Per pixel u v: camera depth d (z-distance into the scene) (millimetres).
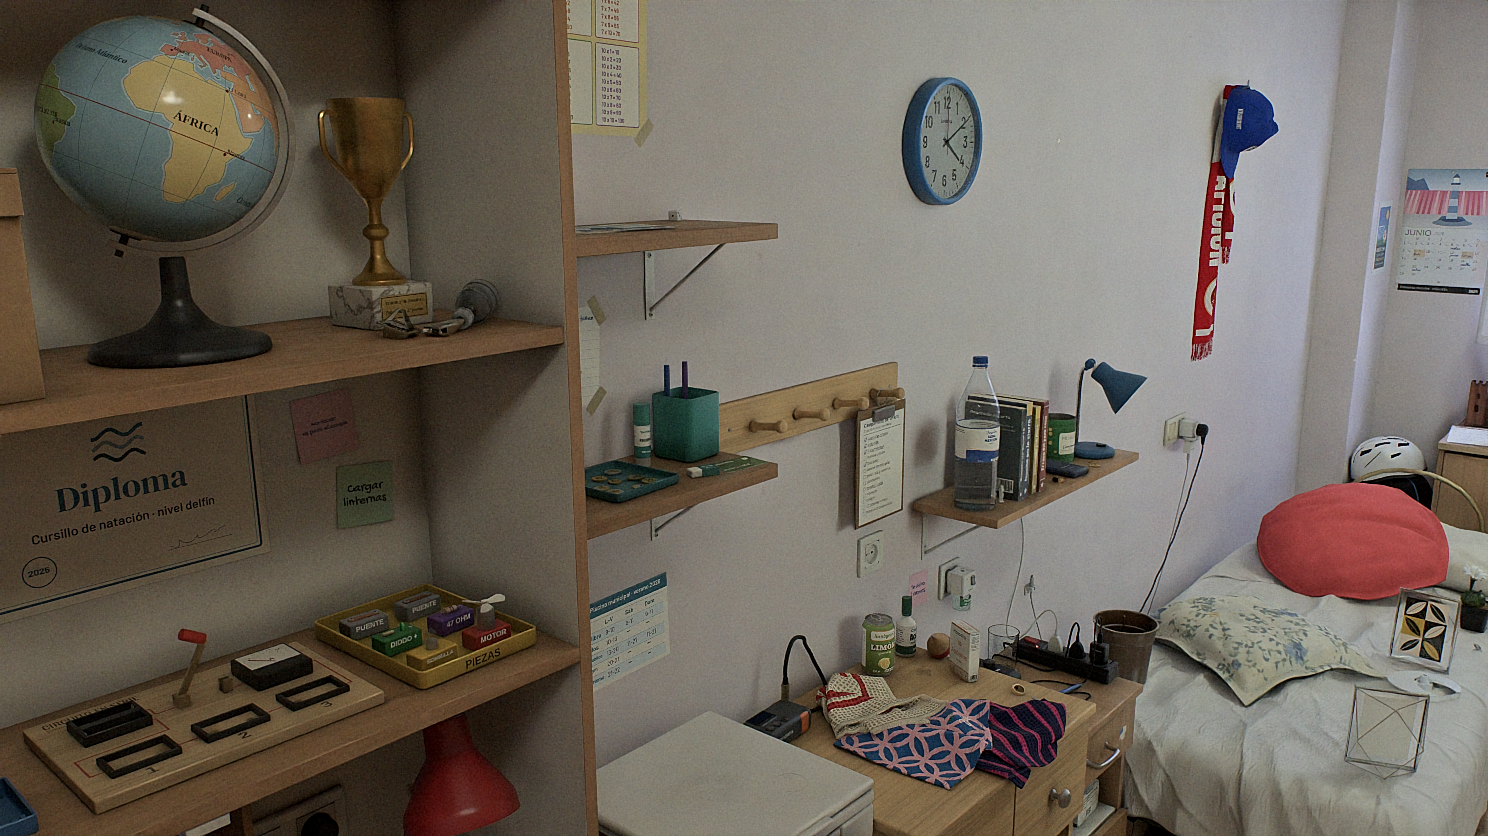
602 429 1747
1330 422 4549
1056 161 2722
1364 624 3276
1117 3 2843
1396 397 4719
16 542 1131
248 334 1094
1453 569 3503
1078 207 2844
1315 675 2942
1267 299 4062
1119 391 2697
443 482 1452
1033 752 1992
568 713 1361
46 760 1071
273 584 1343
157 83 958
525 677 1268
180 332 1055
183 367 1020
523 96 1220
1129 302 3162
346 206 1343
